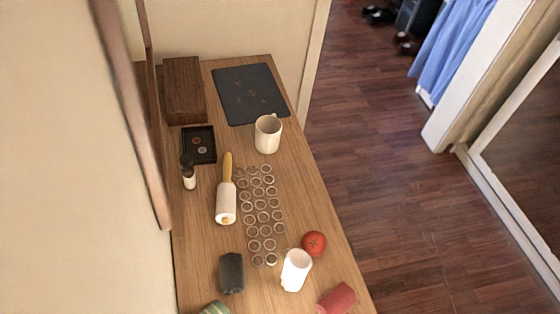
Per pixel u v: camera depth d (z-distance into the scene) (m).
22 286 0.153
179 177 1.098
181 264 0.938
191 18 1.298
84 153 0.278
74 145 0.256
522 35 1.771
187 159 0.997
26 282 0.157
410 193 2.208
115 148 0.406
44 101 0.211
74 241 0.226
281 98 1.324
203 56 1.430
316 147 2.381
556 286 1.864
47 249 0.184
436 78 2.489
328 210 1.061
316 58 1.555
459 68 2.087
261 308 0.885
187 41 1.364
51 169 0.206
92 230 0.268
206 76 1.378
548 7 1.671
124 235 0.382
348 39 3.129
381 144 2.431
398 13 3.334
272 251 0.974
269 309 0.884
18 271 0.152
